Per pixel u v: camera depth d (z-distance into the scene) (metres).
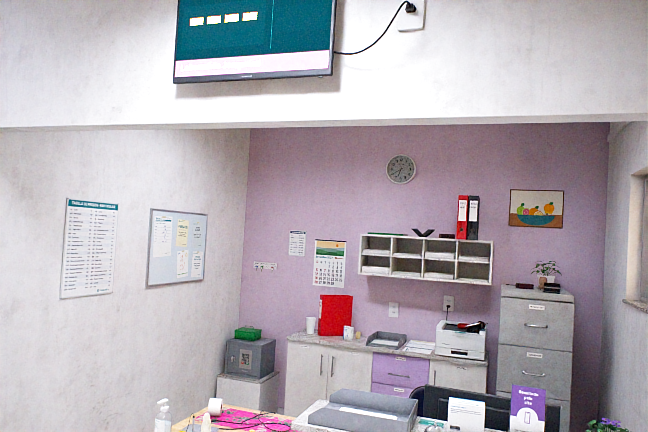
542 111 1.509
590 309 3.929
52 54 2.164
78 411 3.088
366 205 4.562
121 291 3.392
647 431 2.611
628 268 3.203
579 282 3.963
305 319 4.705
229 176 4.650
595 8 1.474
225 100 1.871
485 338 3.794
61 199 2.899
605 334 3.746
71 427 3.042
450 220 4.311
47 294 2.838
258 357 4.474
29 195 2.702
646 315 2.727
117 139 3.293
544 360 3.464
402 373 3.959
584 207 3.976
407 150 4.461
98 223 3.160
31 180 2.710
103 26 2.079
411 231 4.417
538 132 4.112
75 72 2.117
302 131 4.802
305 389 4.219
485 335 3.779
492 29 1.567
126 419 3.494
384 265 4.474
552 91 1.502
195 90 1.917
